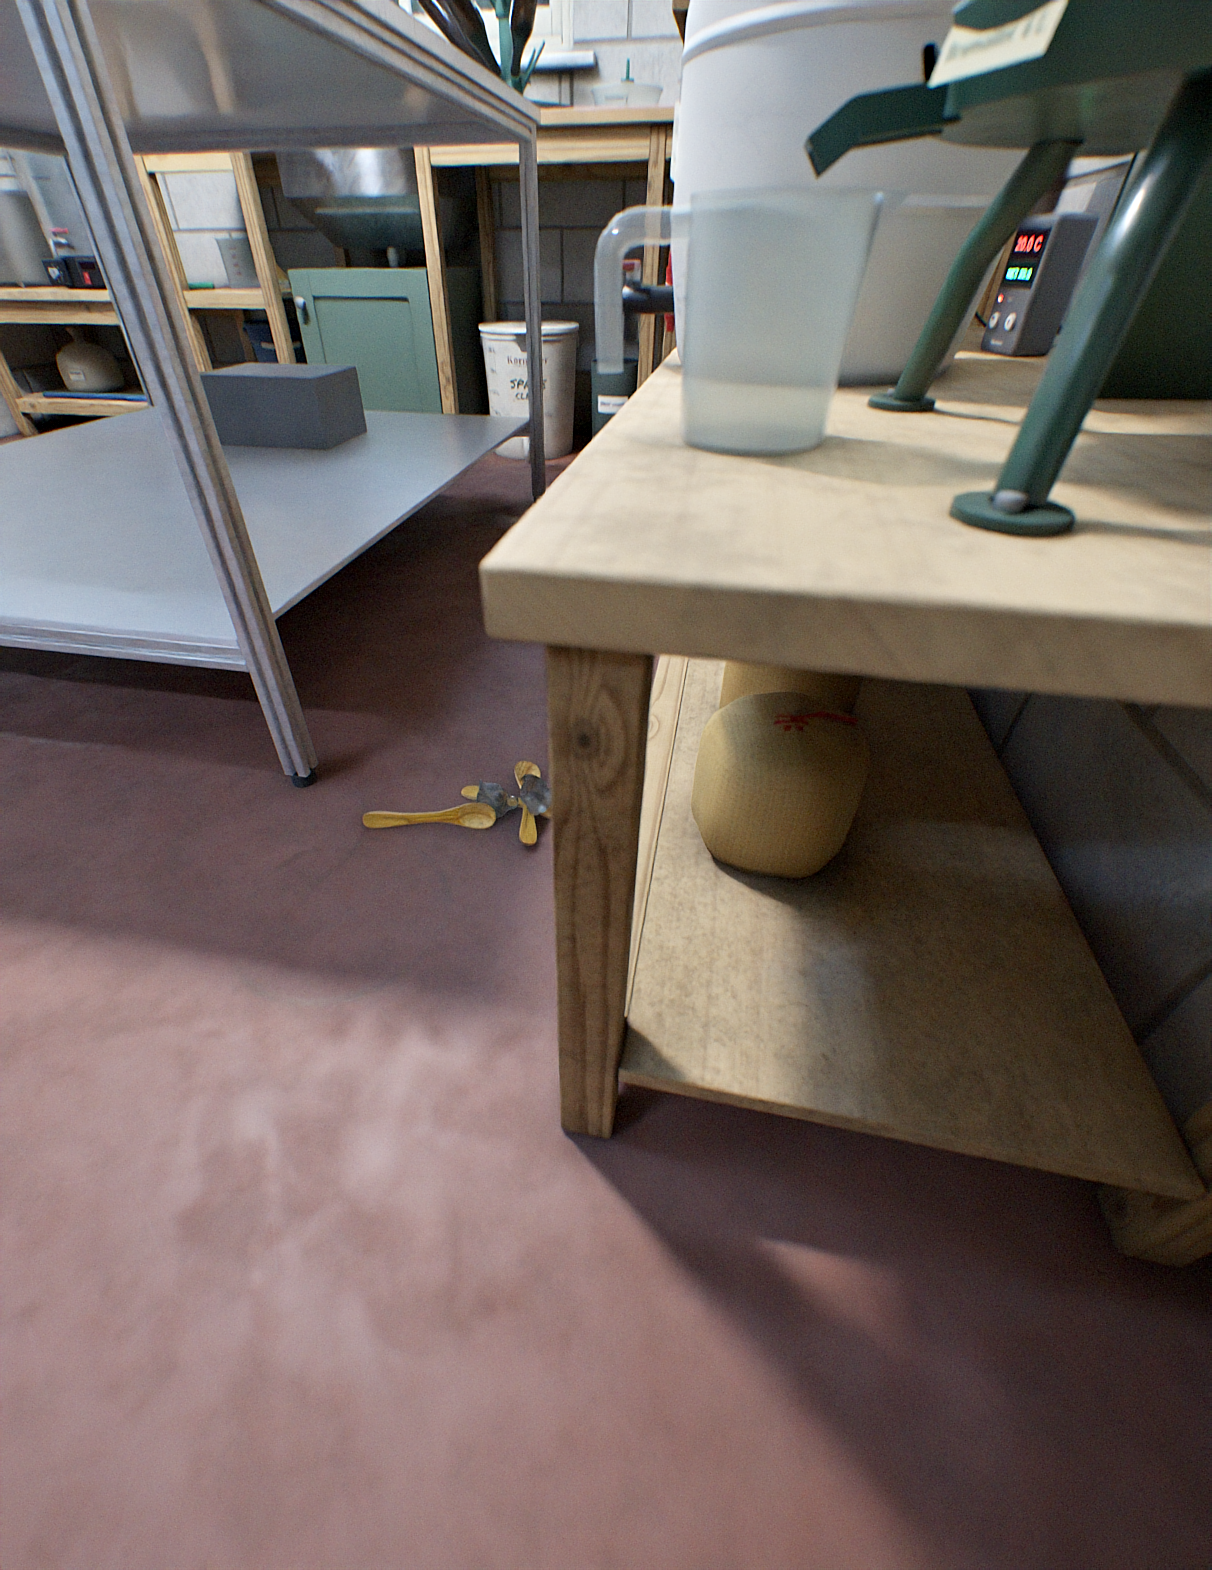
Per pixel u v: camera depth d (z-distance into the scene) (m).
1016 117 0.297
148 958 0.704
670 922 0.591
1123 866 0.656
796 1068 0.484
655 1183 0.533
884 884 0.626
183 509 1.200
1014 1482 0.403
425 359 2.253
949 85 0.293
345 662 1.219
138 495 1.271
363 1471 0.406
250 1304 0.471
